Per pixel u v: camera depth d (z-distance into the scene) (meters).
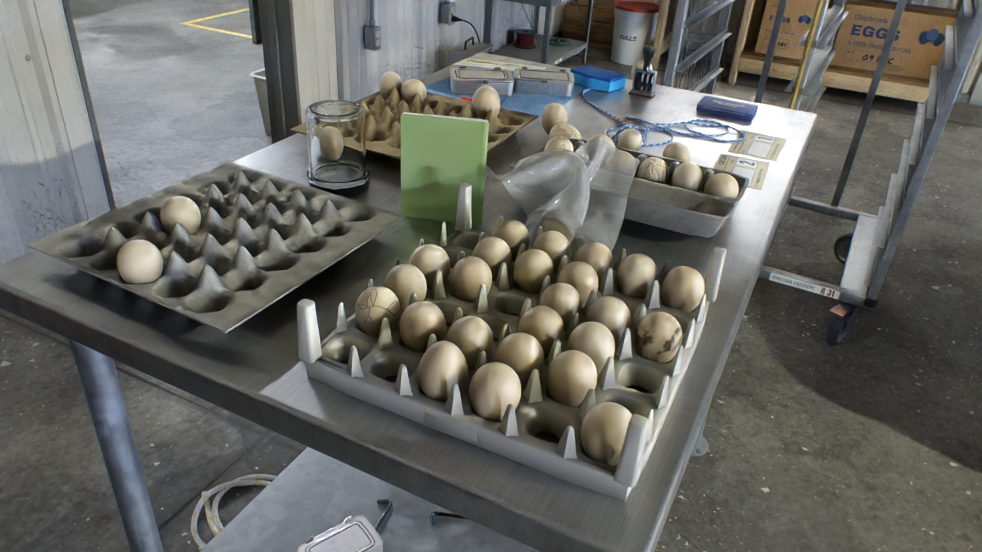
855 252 2.394
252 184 0.974
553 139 1.079
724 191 0.984
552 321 0.675
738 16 5.042
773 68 4.560
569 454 0.574
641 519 0.555
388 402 0.638
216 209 0.918
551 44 4.780
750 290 0.859
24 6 1.974
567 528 0.545
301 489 1.330
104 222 0.868
